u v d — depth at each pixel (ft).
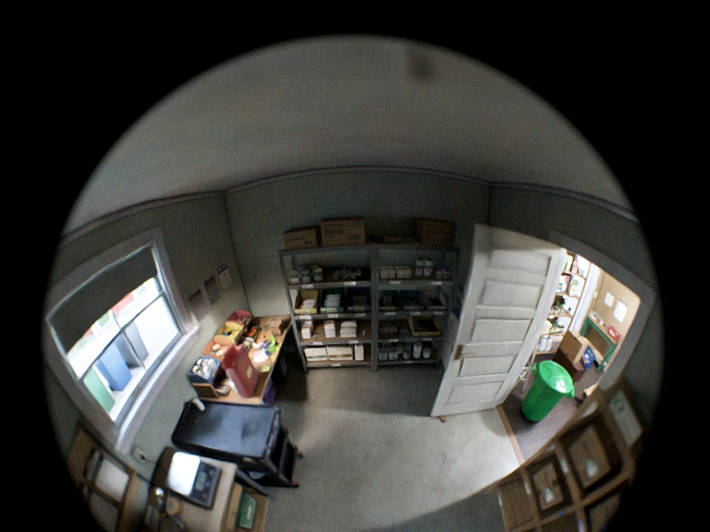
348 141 3.003
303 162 4.582
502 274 4.211
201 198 4.969
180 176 2.398
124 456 2.333
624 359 1.792
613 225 1.458
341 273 7.986
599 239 2.063
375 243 6.413
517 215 4.984
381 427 7.501
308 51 0.362
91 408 1.729
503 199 5.427
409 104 1.316
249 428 4.554
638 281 1.171
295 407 8.370
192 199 4.545
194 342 5.566
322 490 5.695
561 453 2.412
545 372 5.807
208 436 4.277
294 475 6.090
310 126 2.030
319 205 6.880
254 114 1.257
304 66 0.560
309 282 7.433
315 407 8.355
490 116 1.081
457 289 8.885
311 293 8.861
